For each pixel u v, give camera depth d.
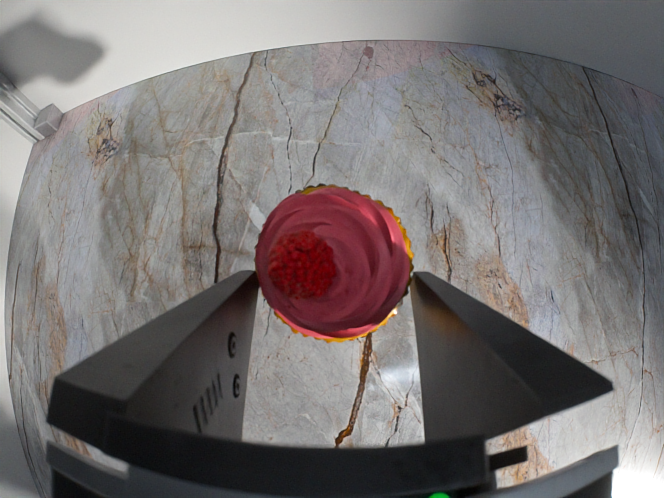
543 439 0.234
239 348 0.107
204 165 0.325
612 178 0.298
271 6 0.296
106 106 0.367
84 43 0.267
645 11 0.173
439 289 0.106
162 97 0.358
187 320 0.076
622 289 0.264
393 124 0.325
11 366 0.276
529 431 0.239
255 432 0.257
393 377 0.264
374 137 0.322
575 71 0.345
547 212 0.293
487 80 0.338
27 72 0.258
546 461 0.226
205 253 0.301
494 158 0.310
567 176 0.302
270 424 0.258
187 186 0.320
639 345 0.244
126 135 0.347
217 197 0.315
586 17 0.250
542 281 0.276
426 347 0.109
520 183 0.302
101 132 0.354
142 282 0.297
